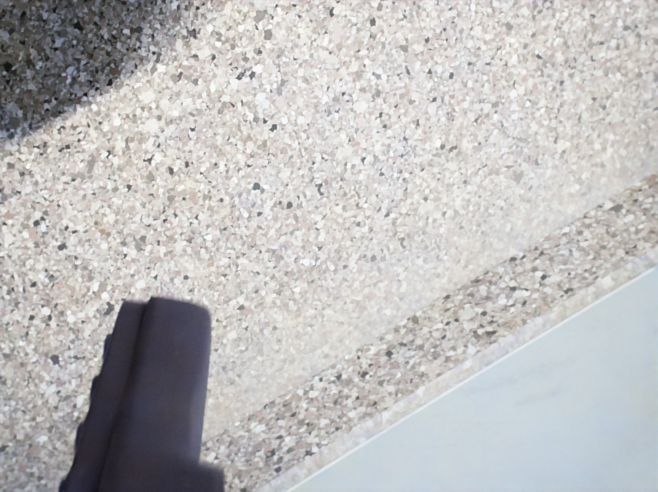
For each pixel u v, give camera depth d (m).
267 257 0.977
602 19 1.008
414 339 1.007
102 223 0.924
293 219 0.974
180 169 0.931
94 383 0.128
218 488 0.112
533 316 0.972
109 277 0.939
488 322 0.987
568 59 1.009
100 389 0.125
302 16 0.924
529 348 0.965
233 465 0.969
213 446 0.998
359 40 0.945
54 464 0.973
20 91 0.874
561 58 1.007
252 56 0.921
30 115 0.881
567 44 1.005
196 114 0.921
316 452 0.942
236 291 0.978
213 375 0.994
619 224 1.026
